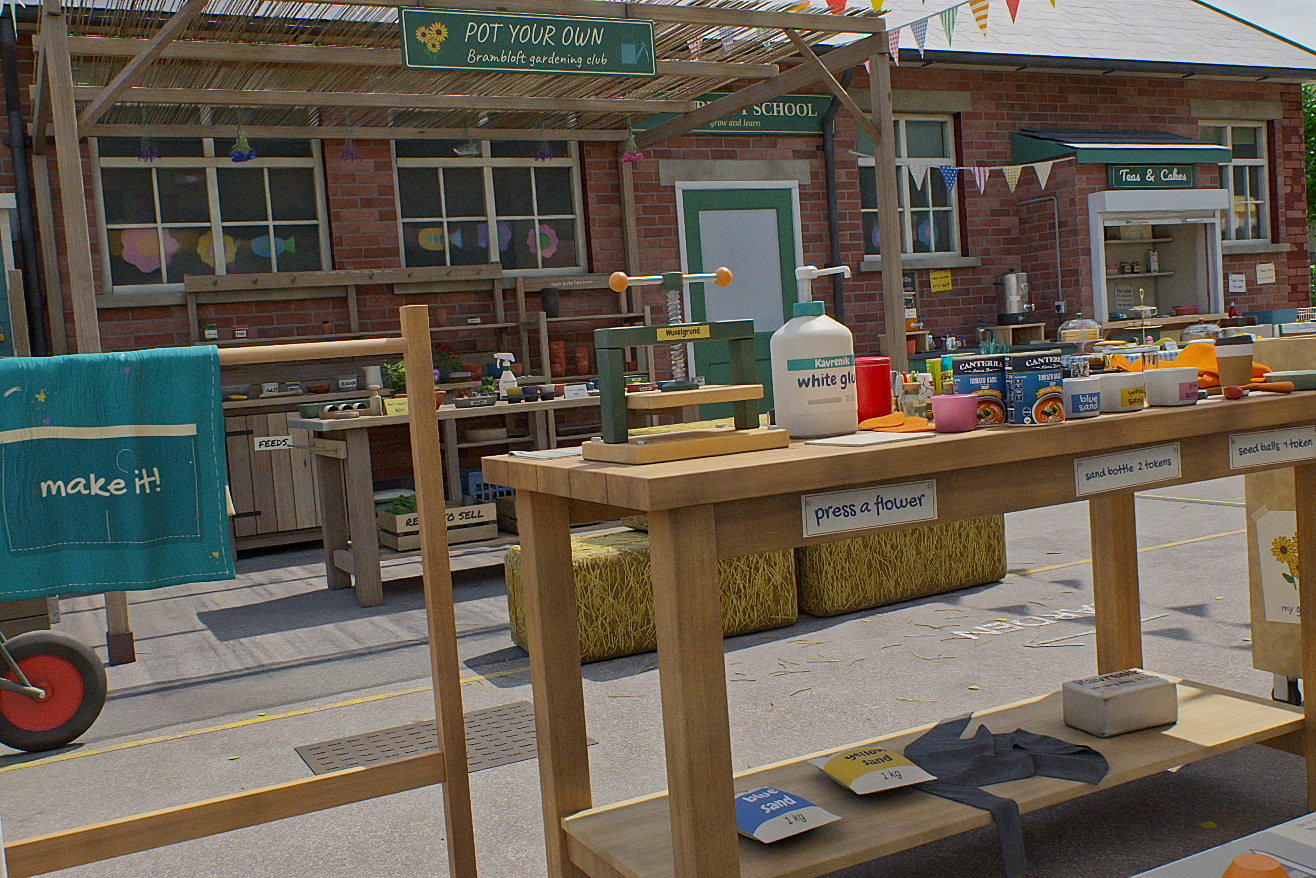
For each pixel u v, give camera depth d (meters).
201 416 1.836
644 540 4.143
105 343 7.067
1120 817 2.441
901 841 1.967
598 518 2.234
